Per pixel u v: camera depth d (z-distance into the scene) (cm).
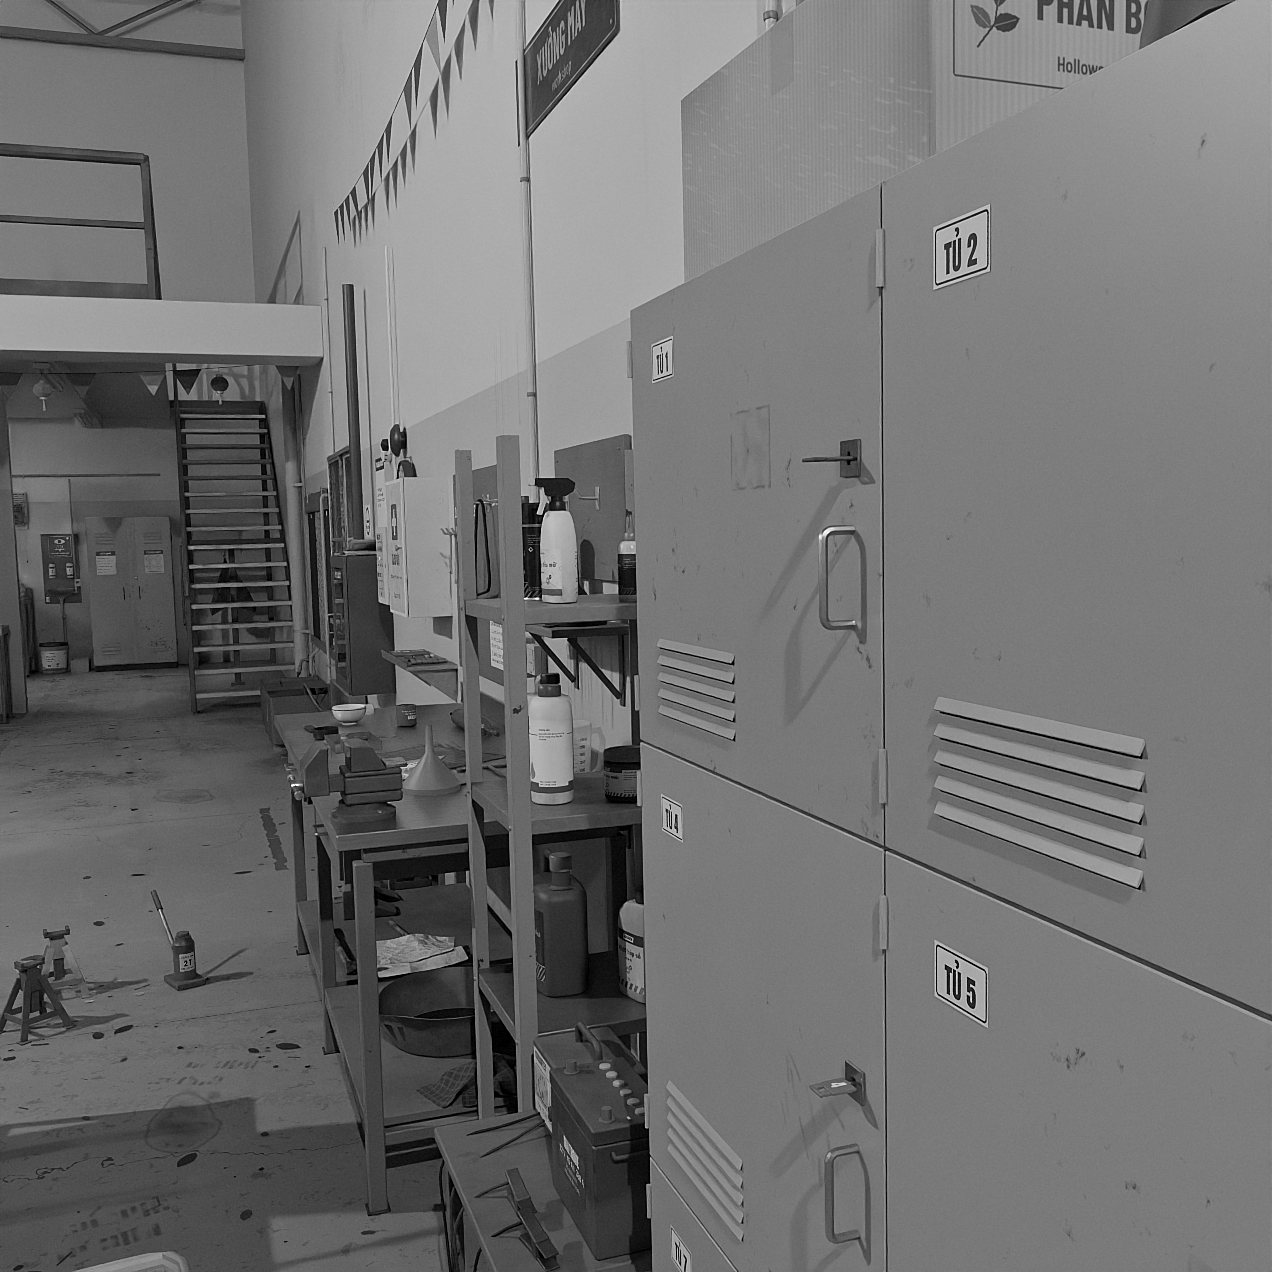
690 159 145.3
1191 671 71.7
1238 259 67.0
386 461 620.7
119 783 800.9
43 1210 291.1
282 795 751.8
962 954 94.9
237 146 1529.4
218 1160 312.6
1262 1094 68.5
